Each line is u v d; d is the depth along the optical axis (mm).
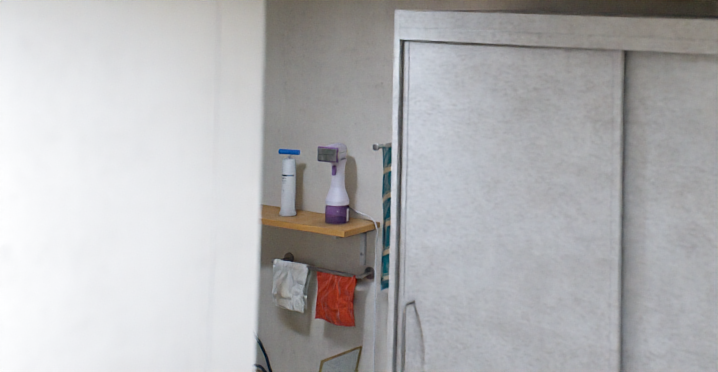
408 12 3338
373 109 4173
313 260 4324
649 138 2970
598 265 3017
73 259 1586
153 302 1701
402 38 3350
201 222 1772
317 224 4093
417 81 3342
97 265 1618
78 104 1584
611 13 3476
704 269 2889
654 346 2963
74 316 1591
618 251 2984
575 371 3054
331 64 4283
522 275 3143
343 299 4138
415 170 3344
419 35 3316
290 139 4392
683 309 2920
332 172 4101
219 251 1805
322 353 4295
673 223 2934
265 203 4459
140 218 1676
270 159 4447
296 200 4373
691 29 2856
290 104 4393
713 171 2875
